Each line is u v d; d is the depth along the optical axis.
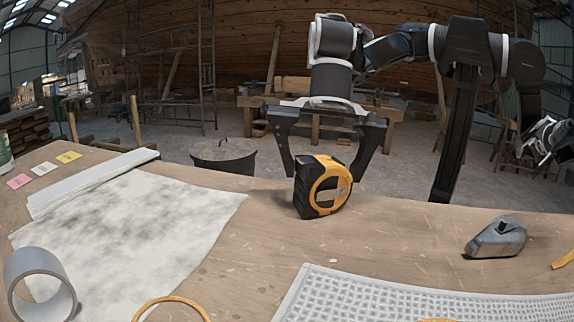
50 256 0.130
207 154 1.426
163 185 0.374
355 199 0.345
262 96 3.282
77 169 0.418
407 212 0.307
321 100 0.284
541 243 0.181
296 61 5.345
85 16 4.703
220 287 0.198
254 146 1.588
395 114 2.713
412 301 0.168
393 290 0.184
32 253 0.112
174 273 0.207
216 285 0.200
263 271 0.220
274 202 0.339
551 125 0.178
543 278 0.128
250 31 4.463
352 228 0.281
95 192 0.336
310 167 0.272
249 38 4.692
